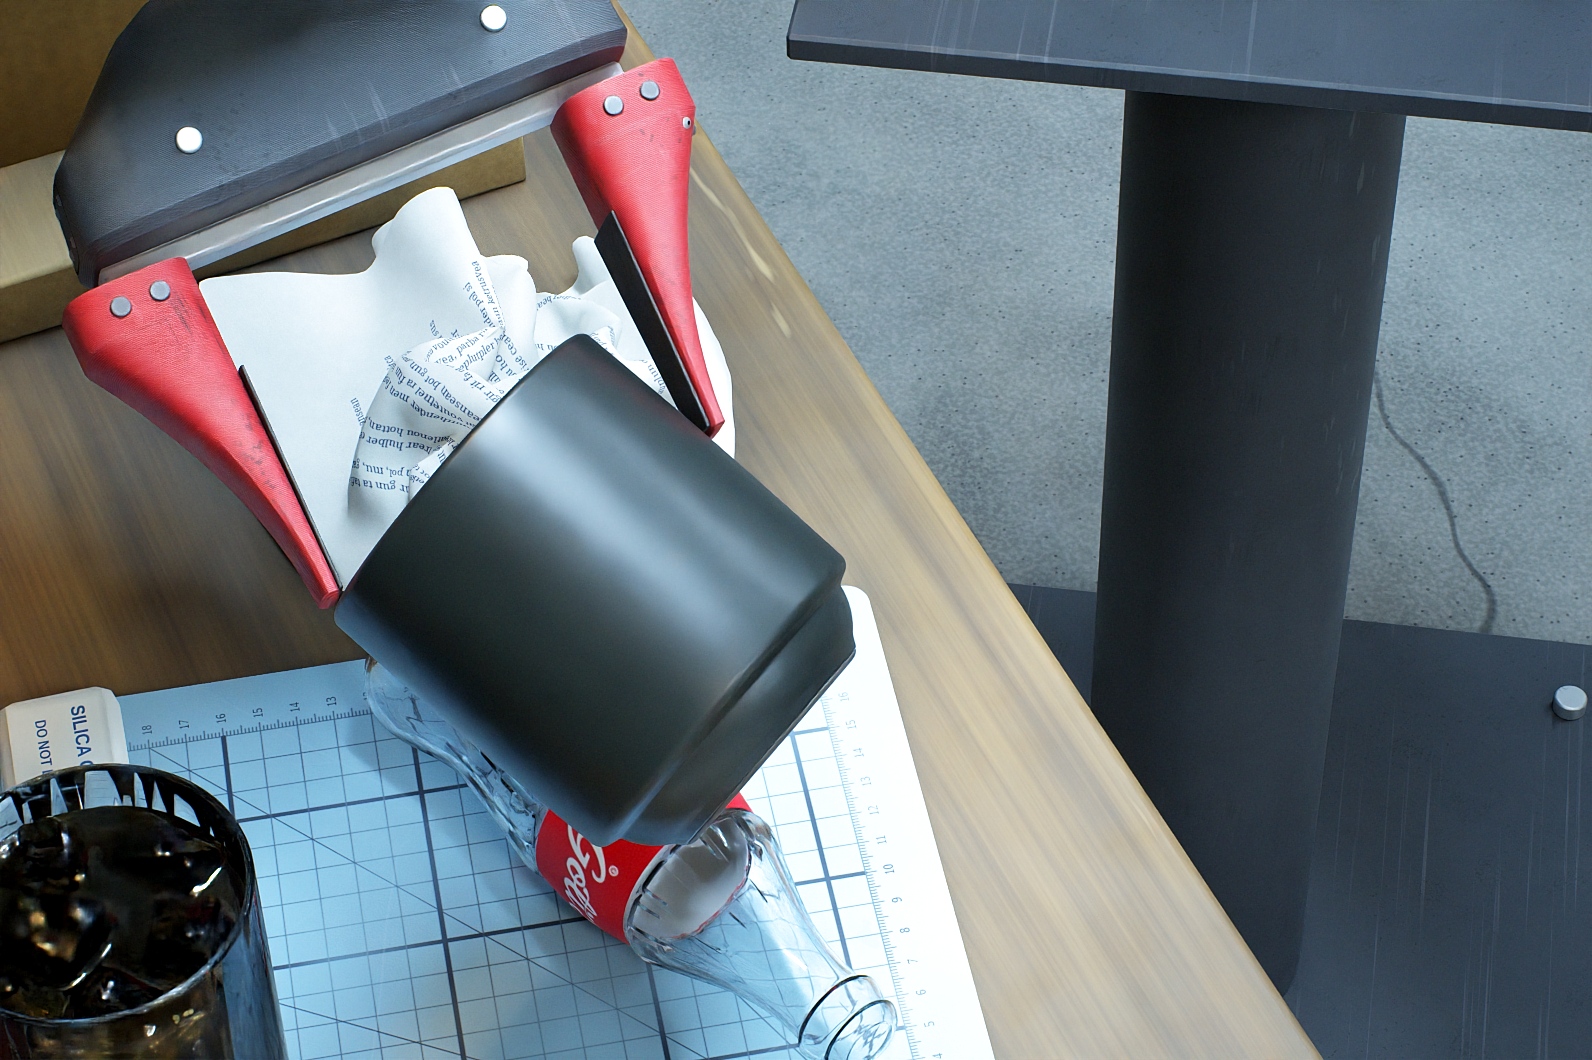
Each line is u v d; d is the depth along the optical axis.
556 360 0.823
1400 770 2.089
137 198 0.818
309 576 0.828
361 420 1.109
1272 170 1.540
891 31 1.384
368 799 1.020
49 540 1.091
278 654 1.060
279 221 0.842
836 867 1.001
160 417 0.830
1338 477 1.694
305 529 0.823
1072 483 2.257
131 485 1.105
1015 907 0.995
